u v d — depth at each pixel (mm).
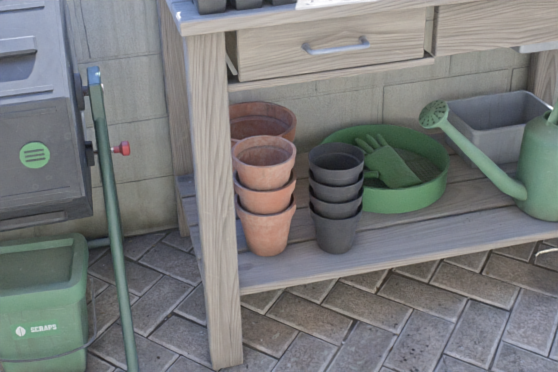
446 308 1680
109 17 1735
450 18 1318
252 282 1494
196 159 1319
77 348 1498
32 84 1213
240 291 1480
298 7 1217
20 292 1423
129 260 1912
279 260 1555
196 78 1250
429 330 1618
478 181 1797
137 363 1481
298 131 1982
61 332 1493
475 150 1568
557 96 2118
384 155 1824
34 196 1274
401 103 2013
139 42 1778
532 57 2016
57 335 1496
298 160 1938
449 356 1554
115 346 1624
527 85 2059
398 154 1936
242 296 1754
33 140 1231
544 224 1622
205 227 1383
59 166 1262
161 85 1838
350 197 1493
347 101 1975
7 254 1560
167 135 1901
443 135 2022
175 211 2005
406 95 2005
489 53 2006
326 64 1303
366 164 1825
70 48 1473
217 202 1365
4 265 1525
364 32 1293
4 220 1350
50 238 1583
